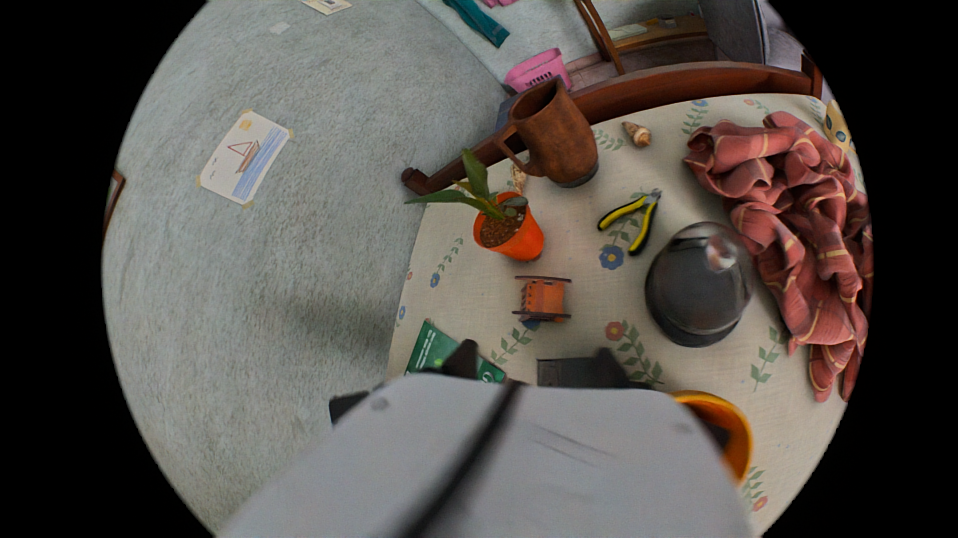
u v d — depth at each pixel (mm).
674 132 284
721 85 209
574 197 390
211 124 218
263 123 372
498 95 1594
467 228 560
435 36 1033
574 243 357
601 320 287
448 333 465
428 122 944
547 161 345
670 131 290
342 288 594
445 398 56
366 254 671
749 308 151
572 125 285
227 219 321
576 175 357
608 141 378
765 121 105
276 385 376
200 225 249
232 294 326
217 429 176
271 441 300
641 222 293
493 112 1469
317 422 435
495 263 456
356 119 649
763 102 128
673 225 255
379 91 723
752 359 127
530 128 293
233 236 337
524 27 1107
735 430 72
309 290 511
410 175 760
